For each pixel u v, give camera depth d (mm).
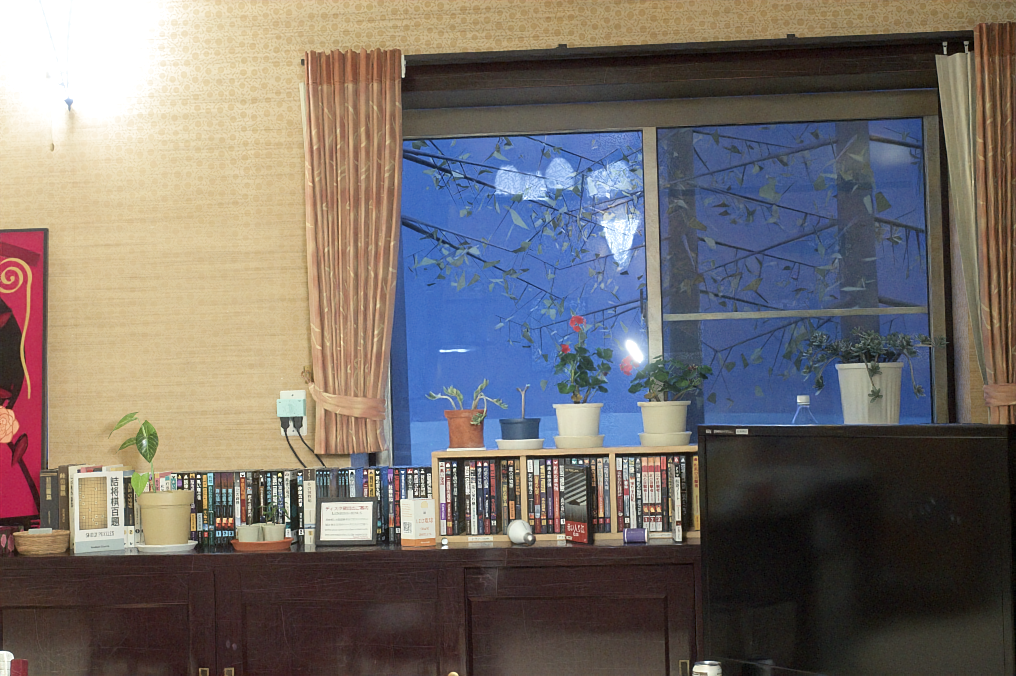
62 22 4999
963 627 3642
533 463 4766
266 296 5035
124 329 5070
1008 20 4869
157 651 4637
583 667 4563
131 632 4645
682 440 4759
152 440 4756
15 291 5073
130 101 5087
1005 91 4695
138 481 4715
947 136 4815
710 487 4298
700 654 4491
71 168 5097
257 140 5050
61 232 5095
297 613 4606
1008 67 4683
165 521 4722
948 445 3673
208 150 5062
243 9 5065
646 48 4842
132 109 5086
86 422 5073
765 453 4135
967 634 3633
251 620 4616
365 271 4854
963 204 4829
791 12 4923
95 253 5084
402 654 4578
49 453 5080
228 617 4612
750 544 4179
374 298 4842
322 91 4862
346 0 5038
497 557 4545
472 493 4771
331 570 4591
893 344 4933
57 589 4656
